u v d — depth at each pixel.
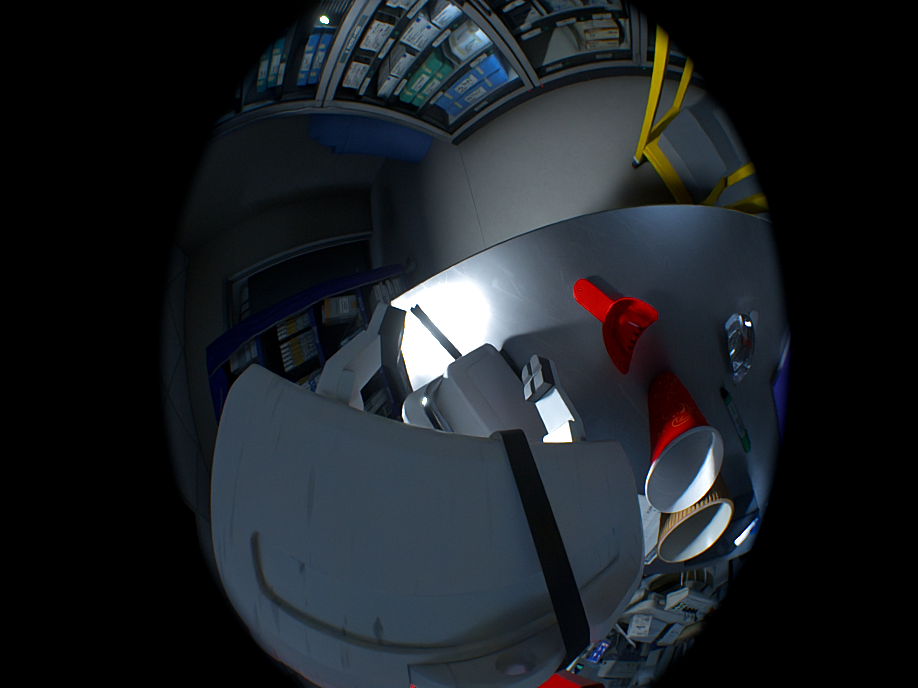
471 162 1.010
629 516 0.055
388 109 0.497
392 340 0.070
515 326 0.252
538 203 0.864
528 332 0.241
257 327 0.584
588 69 0.270
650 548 0.153
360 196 1.979
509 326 0.258
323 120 0.446
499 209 1.021
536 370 0.102
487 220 1.097
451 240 1.332
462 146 0.998
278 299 1.322
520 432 0.061
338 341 1.564
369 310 1.868
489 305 0.269
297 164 0.797
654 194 0.435
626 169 0.489
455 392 0.188
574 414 0.088
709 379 0.084
